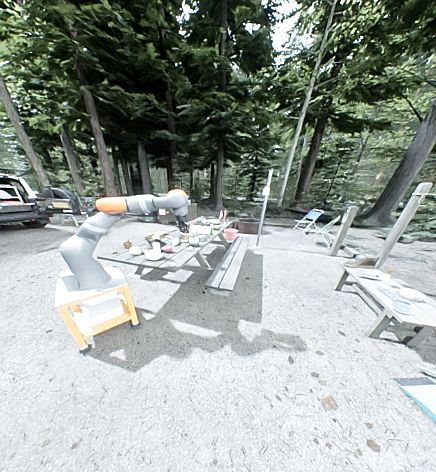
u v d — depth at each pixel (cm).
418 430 78.9
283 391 93.2
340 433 77.3
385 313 117.9
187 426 78.5
